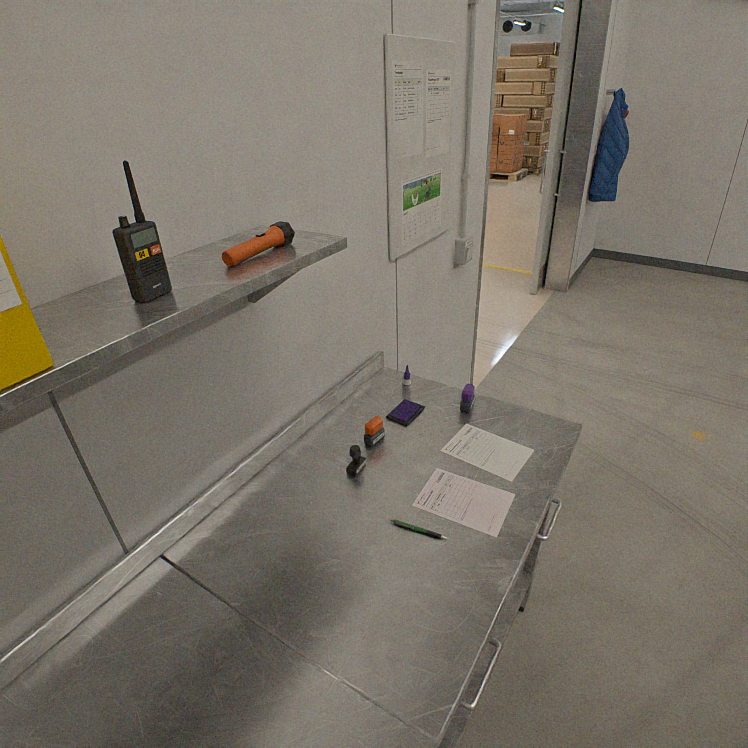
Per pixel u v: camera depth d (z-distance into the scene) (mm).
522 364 3434
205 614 924
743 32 3802
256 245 871
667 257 4983
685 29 4011
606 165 4058
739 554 2000
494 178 9677
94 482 900
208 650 862
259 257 886
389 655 846
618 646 1702
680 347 3567
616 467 2503
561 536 2143
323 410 1455
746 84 3962
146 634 889
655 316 4037
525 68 9417
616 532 2145
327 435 1391
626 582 1925
